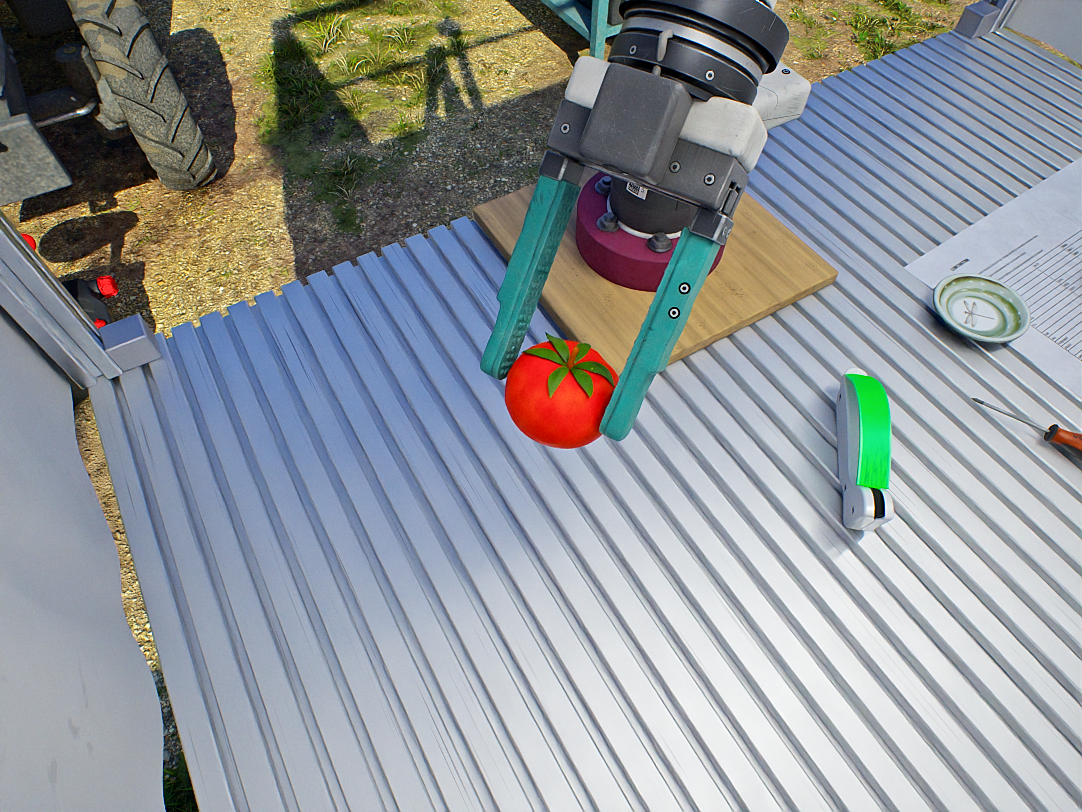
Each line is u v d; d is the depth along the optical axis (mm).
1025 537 597
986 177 881
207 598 565
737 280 745
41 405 607
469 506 619
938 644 555
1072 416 668
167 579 575
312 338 722
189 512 615
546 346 334
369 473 645
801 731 510
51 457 561
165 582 573
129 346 677
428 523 604
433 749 502
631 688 526
